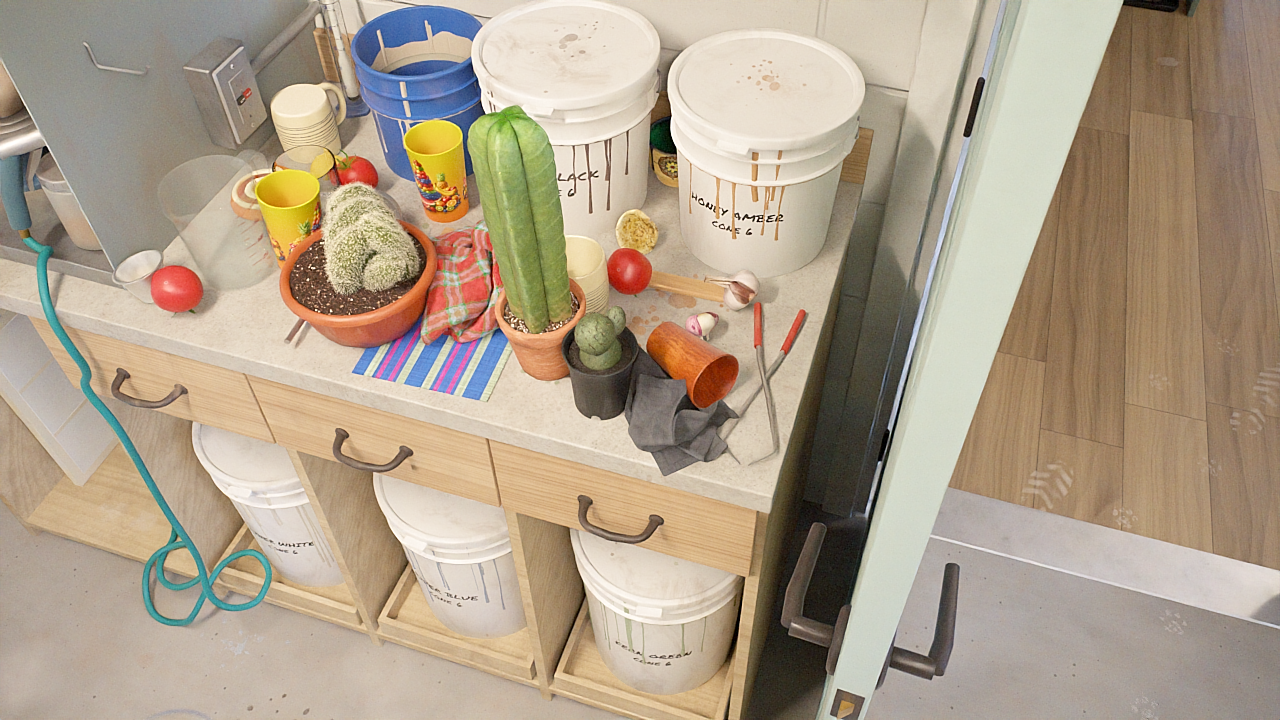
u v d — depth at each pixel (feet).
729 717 5.582
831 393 6.318
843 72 4.343
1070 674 6.339
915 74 4.551
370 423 4.408
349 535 5.686
